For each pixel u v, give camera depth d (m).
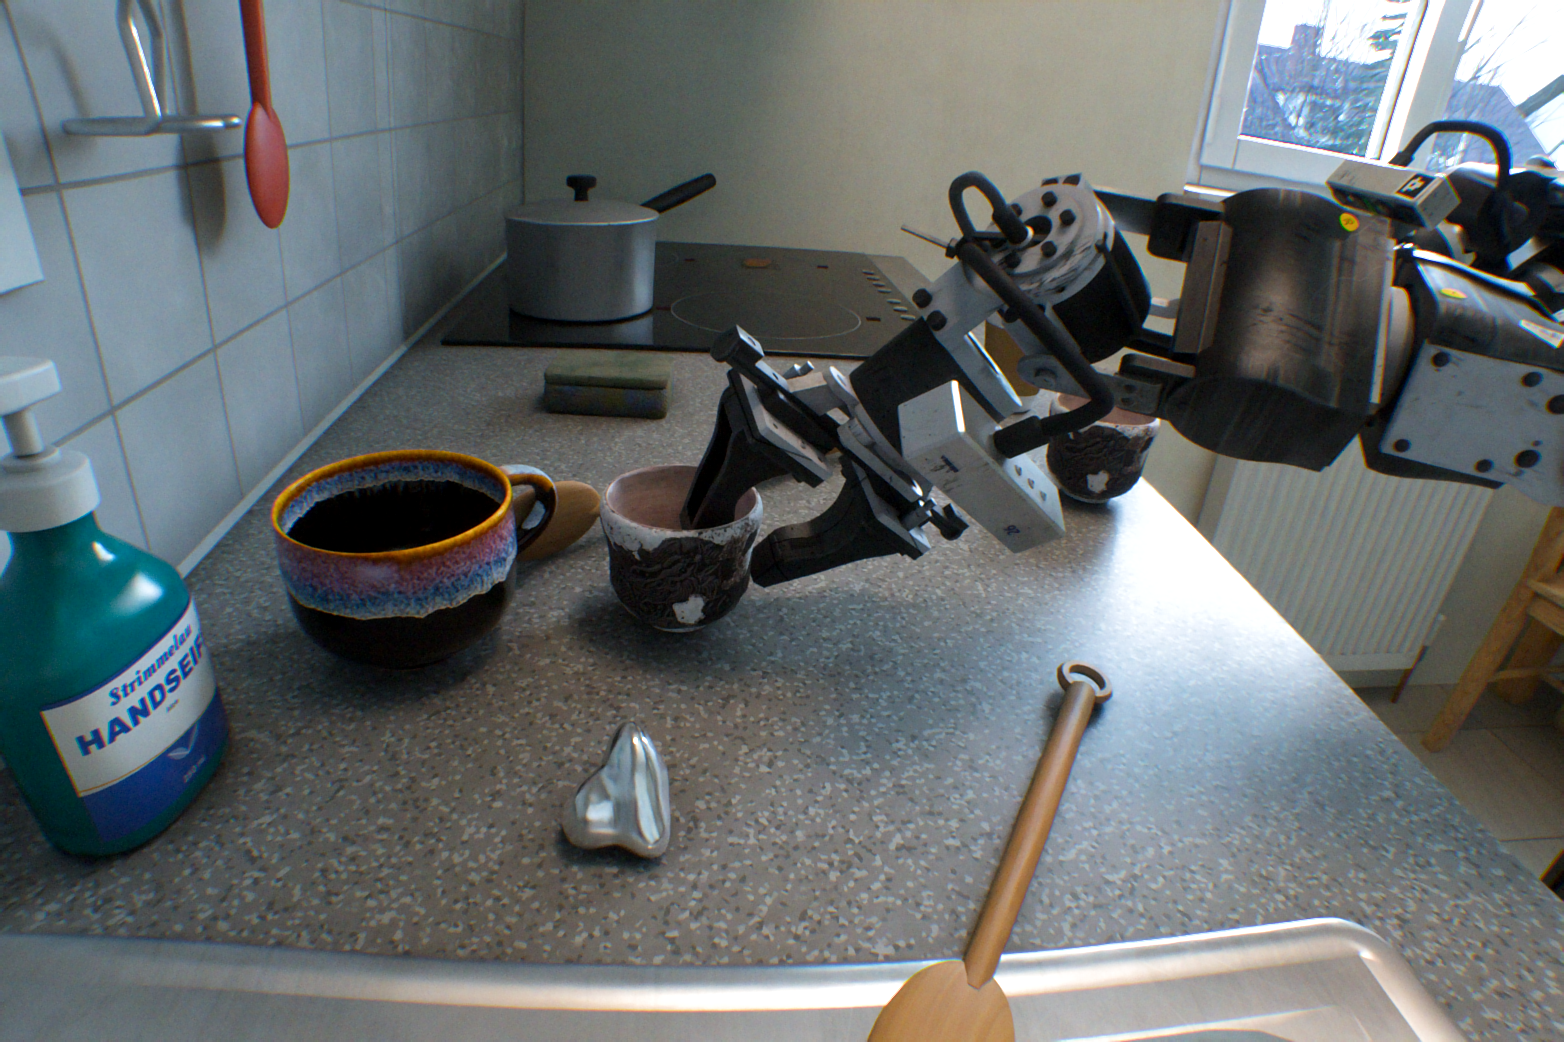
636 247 0.872
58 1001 0.215
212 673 0.302
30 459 0.227
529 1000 0.236
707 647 0.408
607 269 0.858
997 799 0.330
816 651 0.412
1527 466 0.265
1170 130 1.334
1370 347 0.280
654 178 1.320
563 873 0.283
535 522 0.429
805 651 0.411
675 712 0.365
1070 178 0.334
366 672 0.368
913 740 0.359
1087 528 0.552
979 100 1.298
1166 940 0.267
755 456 0.357
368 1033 0.220
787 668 0.398
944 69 1.273
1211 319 0.305
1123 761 0.353
